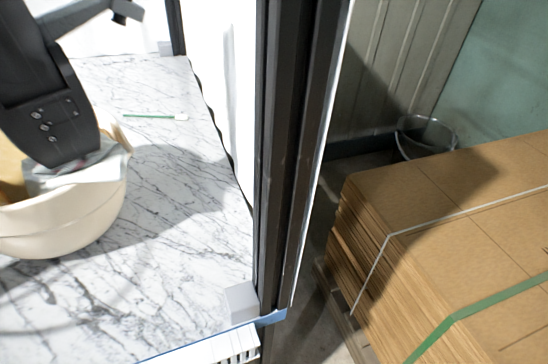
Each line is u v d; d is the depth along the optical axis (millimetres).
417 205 838
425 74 1641
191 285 448
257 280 403
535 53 1322
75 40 917
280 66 191
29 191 392
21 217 345
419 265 701
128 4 347
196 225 526
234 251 494
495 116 1535
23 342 379
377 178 906
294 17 174
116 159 392
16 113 300
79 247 443
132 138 684
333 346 1080
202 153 664
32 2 836
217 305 430
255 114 249
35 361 366
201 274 461
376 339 938
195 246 496
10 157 408
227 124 620
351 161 1830
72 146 356
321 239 1406
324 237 1416
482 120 1602
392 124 1816
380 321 888
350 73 1475
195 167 630
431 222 797
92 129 357
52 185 358
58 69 309
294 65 194
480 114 1606
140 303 424
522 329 611
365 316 974
